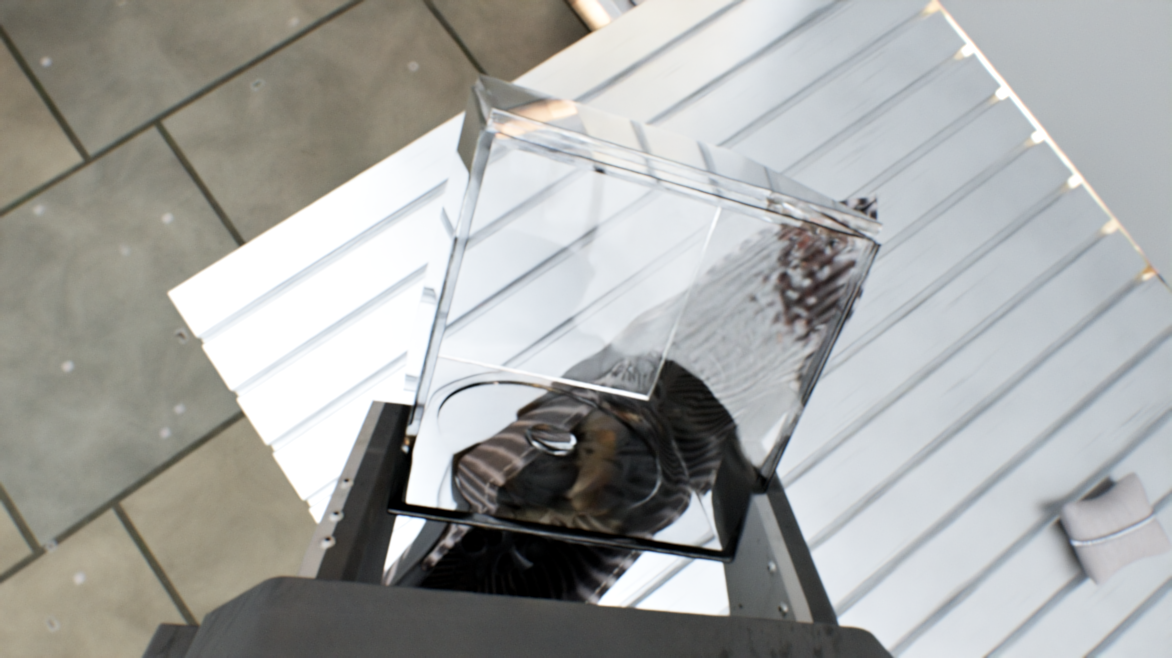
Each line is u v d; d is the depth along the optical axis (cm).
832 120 73.8
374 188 68.7
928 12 78.3
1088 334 71.9
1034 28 69.5
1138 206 71.2
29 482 131.0
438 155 69.8
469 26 153.6
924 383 69.7
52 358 135.1
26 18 146.3
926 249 72.1
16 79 143.9
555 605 10.7
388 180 69.0
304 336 65.8
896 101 76.1
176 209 141.9
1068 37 67.2
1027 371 72.0
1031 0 68.1
